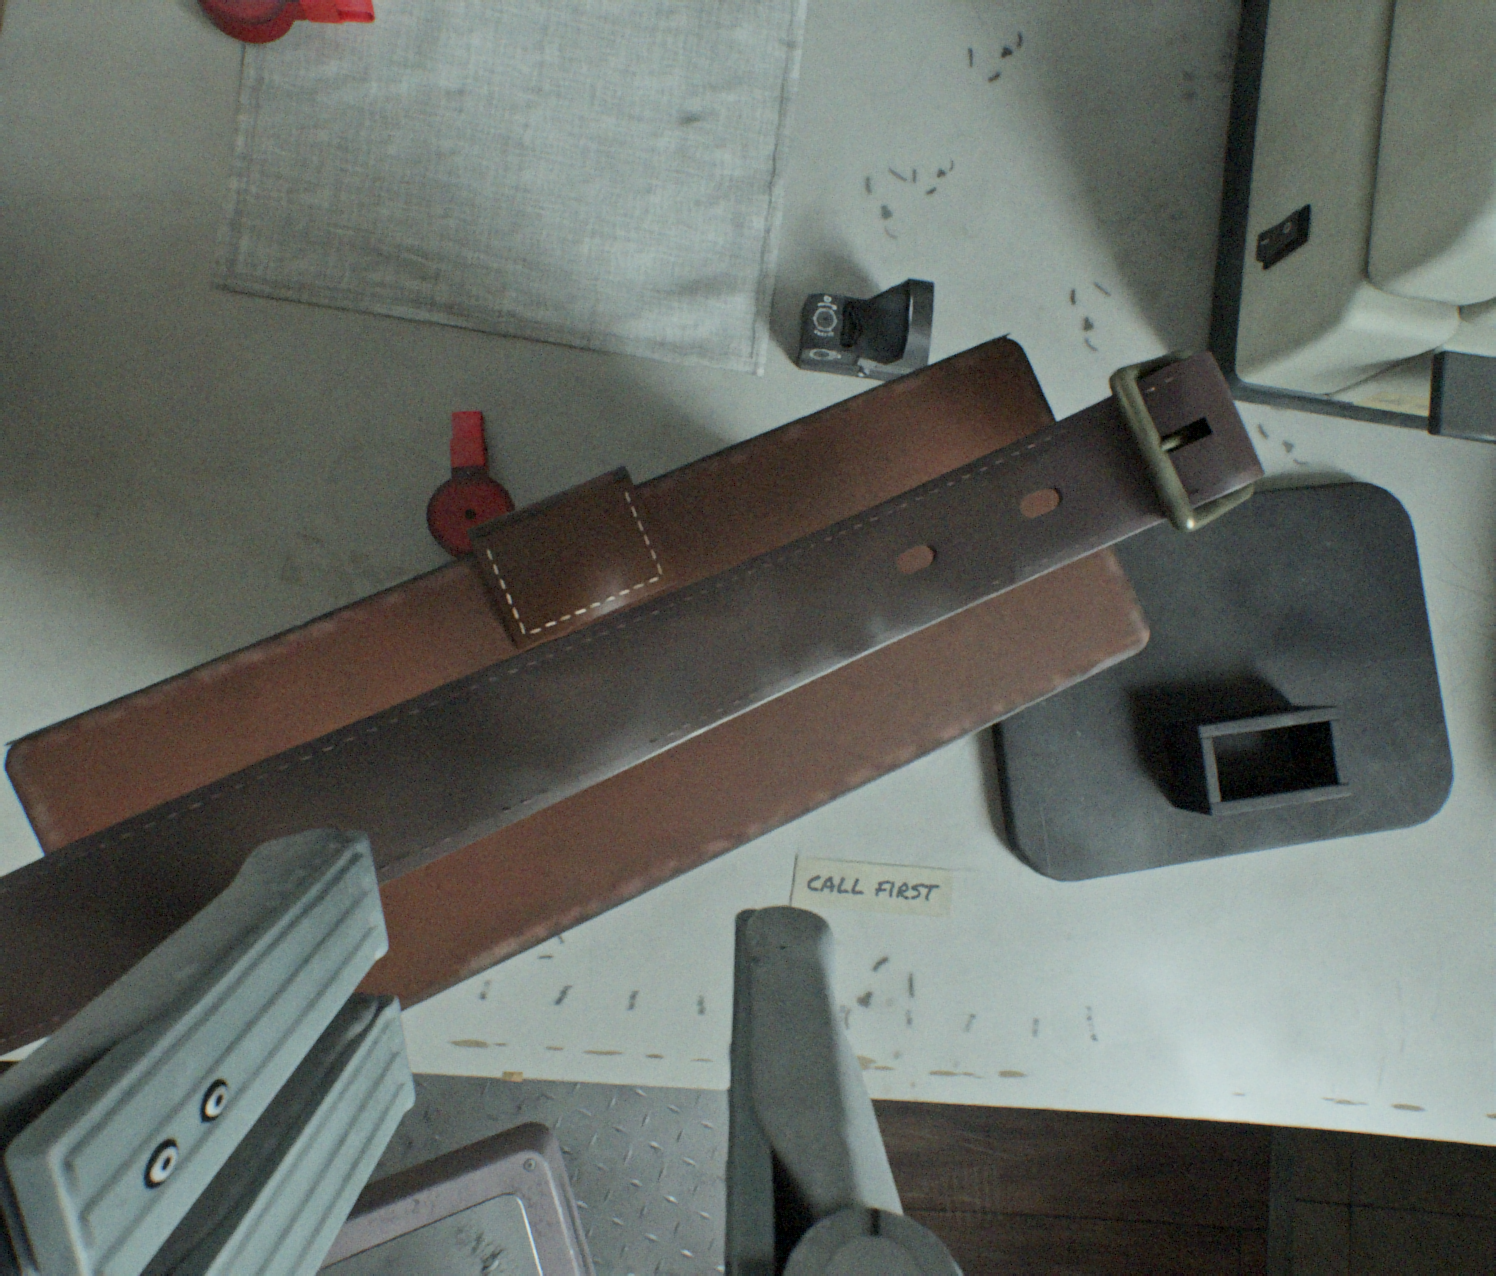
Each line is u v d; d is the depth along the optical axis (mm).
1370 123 346
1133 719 406
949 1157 1124
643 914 383
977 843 406
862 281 416
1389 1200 1203
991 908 405
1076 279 431
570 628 178
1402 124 325
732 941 387
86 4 377
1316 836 415
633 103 405
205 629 366
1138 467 158
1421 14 326
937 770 405
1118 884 414
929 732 187
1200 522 155
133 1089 72
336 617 172
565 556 177
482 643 176
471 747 138
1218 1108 413
